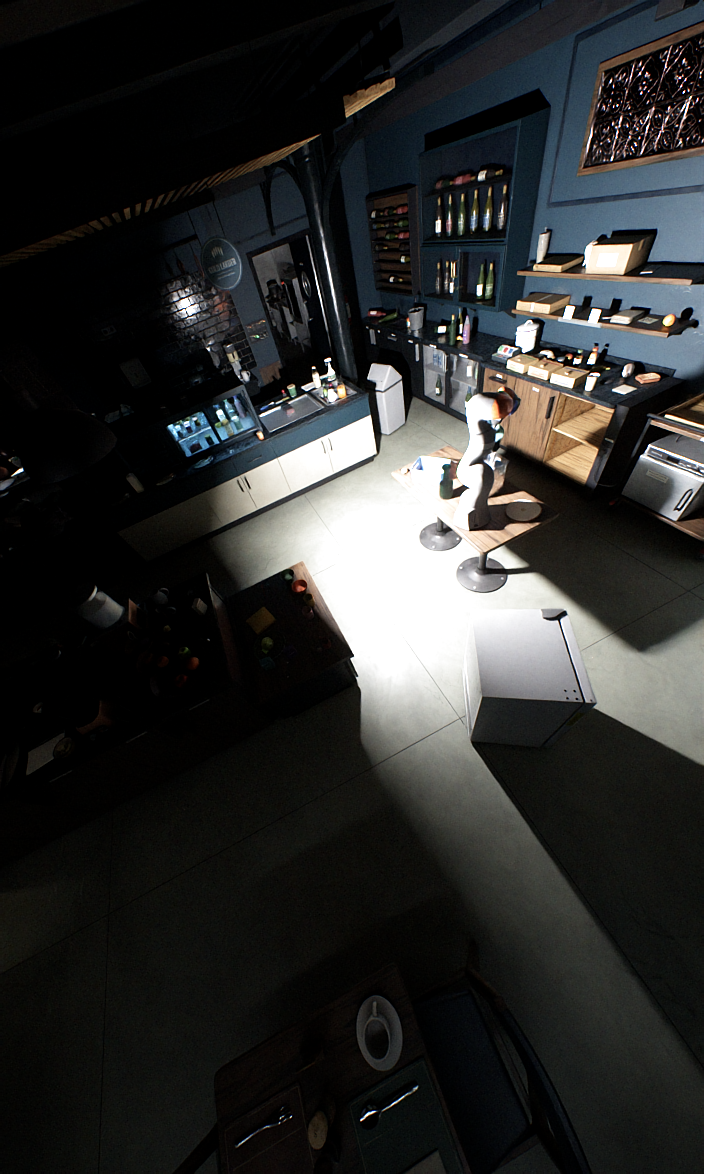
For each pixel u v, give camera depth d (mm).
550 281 3076
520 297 3369
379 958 1691
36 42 1192
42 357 4403
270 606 2605
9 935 2143
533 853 1790
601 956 1528
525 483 3522
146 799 2461
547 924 1626
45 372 4576
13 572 3558
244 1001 1713
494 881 1761
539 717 1650
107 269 4122
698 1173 1187
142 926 2005
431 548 3265
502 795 1972
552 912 1646
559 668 1538
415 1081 1011
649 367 2690
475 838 1884
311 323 6069
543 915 1647
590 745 2017
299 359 7883
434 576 3068
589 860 1724
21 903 2239
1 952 2097
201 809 2327
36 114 1280
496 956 1603
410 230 4142
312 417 3712
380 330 5209
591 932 1578
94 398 4885
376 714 2435
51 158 2441
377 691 2538
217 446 3741
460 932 1679
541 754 2049
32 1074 1737
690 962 1461
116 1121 1575
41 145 2153
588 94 2307
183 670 1943
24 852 2288
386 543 3476
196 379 4956
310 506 4196
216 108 2774
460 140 2954
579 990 1486
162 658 1749
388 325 5039
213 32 1310
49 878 2292
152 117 2420
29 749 1900
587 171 2483
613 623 2424
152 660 1782
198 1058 1633
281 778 2325
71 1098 1654
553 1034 1433
